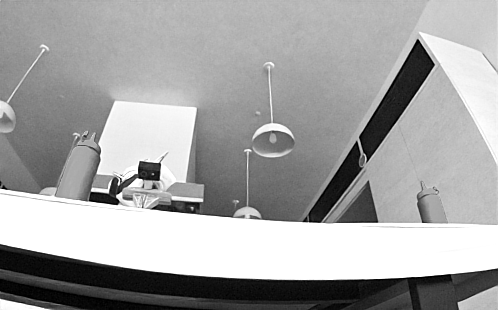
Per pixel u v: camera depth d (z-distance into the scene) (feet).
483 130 4.747
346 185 10.368
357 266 1.428
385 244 1.514
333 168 17.210
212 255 1.355
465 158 5.047
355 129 14.706
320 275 1.371
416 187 6.490
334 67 11.775
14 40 10.151
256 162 16.888
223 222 1.470
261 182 18.521
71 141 15.348
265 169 17.426
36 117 13.771
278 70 11.950
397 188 7.255
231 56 11.414
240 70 11.953
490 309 3.920
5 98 12.607
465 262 1.507
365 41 10.745
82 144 2.040
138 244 1.327
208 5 9.700
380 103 8.447
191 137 12.551
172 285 1.768
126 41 10.700
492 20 6.469
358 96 12.979
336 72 11.972
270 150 10.062
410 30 10.223
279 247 1.432
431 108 6.156
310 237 1.480
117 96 12.906
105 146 11.605
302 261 1.403
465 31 7.526
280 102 13.339
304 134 15.030
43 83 12.061
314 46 11.018
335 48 11.058
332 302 1.923
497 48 6.371
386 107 8.156
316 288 1.893
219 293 1.787
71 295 2.638
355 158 9.850
